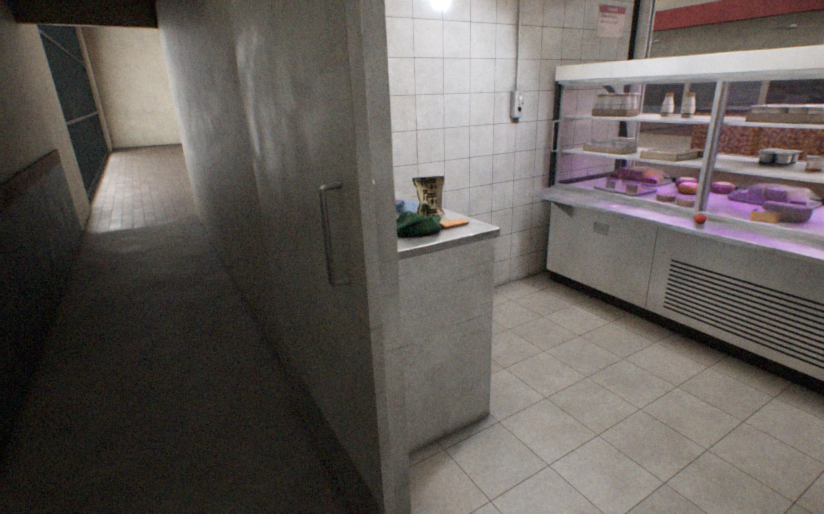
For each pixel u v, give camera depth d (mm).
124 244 4664
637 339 2640
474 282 1777
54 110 5205
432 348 1756
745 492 1636
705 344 2559
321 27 933
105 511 1637
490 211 3163
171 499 1677
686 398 2133
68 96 7341
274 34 1217
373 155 1087
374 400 1135
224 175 2902
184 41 3226
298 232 1431
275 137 1431
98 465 1844
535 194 3084
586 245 3118
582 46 3188
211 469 1807
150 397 2256
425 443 1889
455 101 2756
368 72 1023
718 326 2459
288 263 1642
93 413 2152
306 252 1398
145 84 14058
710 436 1899
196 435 1992
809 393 2142
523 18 2851
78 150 6999
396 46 2457
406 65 2519
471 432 1961
